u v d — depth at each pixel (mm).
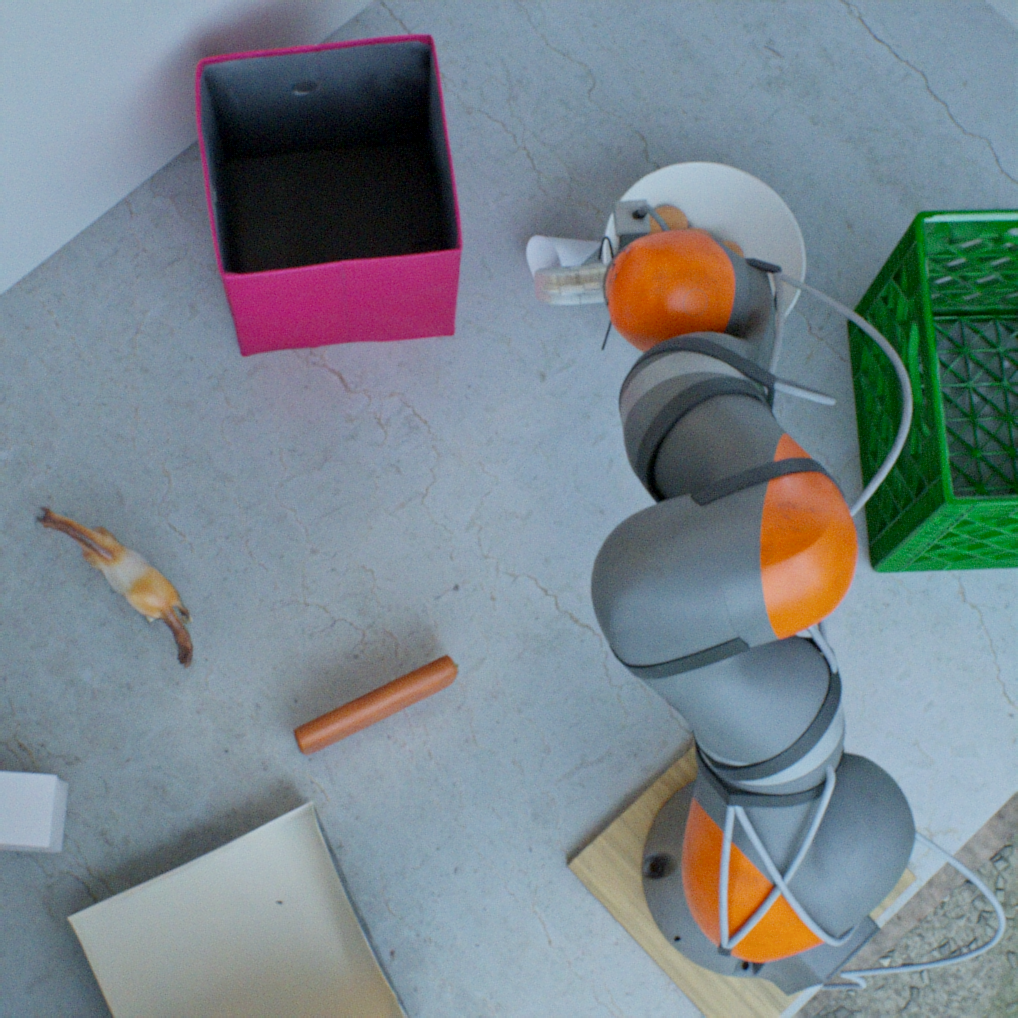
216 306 2381
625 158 2460
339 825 2222
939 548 2212
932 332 2056
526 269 2414
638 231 2019
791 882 1756
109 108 2198
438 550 2313
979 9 2543
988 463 2358
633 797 2247
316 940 2186
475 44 2493
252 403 2350
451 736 2255
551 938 2200
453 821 2229
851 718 2284
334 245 2398
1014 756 2281
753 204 2375
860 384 2356
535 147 2458
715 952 2129
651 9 2518
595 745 2261
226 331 2373
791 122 2485
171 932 2180
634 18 2514
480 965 2188
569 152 2459
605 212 2439
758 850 1715
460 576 2306
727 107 2486
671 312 1801
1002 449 2382
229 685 2258
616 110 2478
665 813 2201
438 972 2184
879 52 2518
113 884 2192
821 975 2043
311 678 2265
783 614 1530
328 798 2229
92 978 2163
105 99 2175
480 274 2409
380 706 2157
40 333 2361
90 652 2260
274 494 2322
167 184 2420
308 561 2302
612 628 1566
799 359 2400
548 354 2386
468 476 2339
